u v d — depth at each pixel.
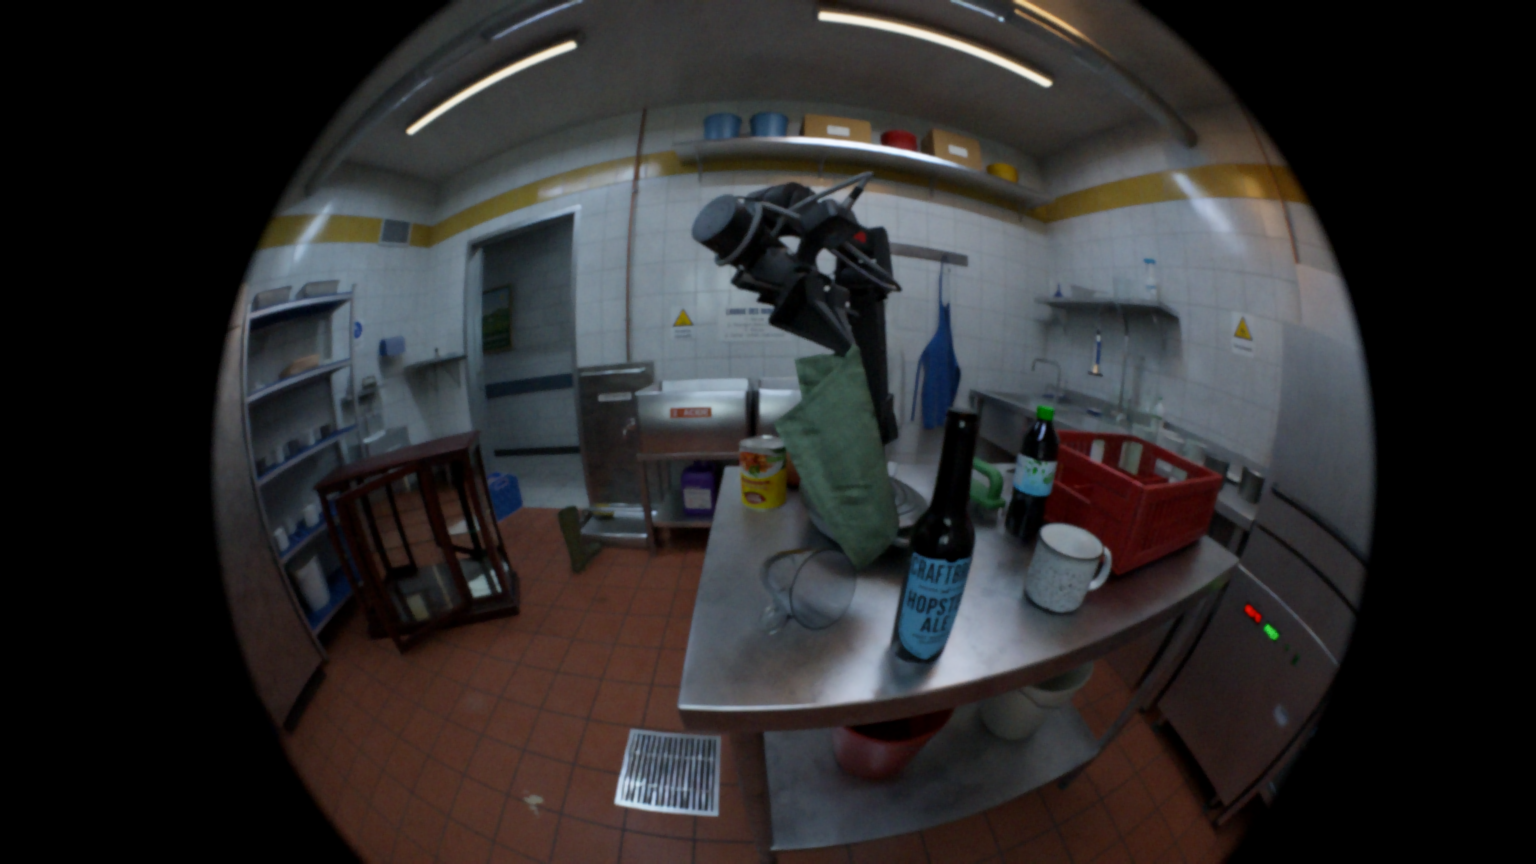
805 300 0.350
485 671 1.054
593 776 0.788
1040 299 2.045
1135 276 1.348
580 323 2.059
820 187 1.904
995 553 0.498
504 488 2.289
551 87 0.984
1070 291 1.966
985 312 2.232
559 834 0.551
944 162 1.622
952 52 0.910
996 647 0.328
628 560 1.974
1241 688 0.356
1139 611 0.329
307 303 0.459
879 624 0.377
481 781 0.603
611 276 1.984
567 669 1.192
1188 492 0.381
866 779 0.701
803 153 1.709
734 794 0.818
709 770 0.986
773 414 1.823
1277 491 0.355
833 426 0.340
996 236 2.047
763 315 2.159
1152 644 0.893
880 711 0.290
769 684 0.302
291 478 0.626
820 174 1.842
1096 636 0.311
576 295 1.993
